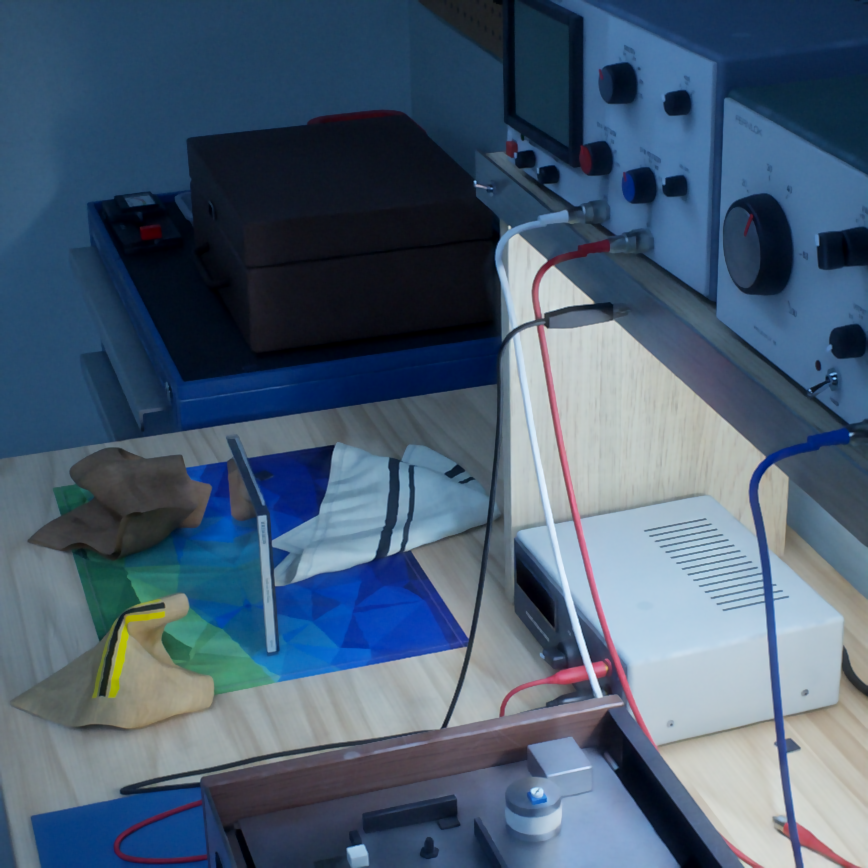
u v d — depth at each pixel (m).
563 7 1.211
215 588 1.586
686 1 1.162
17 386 2.632
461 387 1.993
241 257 1.947
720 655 1.336
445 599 1.562
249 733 1.394
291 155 2.123
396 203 1.960
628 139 1.158
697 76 1.061
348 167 2.076
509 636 1.507
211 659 1.486
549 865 1.118
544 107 1.268
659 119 1.114
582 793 1.181
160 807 1.312
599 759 1.213
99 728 1.405
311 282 1.957
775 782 1.322
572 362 1.477
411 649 1.492
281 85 2.577
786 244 0.964
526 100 1.295
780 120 0.967
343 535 1.653
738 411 1.032
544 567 1.443
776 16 1.121
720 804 1.301
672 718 1.343
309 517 1.697
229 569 1.614
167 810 1.308
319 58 2.578
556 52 1.234
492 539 1.653
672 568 1.430
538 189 1.326
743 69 1.046
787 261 0.967
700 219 1.087
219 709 1.424
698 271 1.100
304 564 1.586
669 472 1.543
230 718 1.413
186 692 1.409
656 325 1.124
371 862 1.125
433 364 1.973
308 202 1.971
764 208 0.969
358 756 1.178
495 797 1.180
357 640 1.506
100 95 2.509
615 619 1.365
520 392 1.473
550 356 1.469
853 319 0.918
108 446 1.844
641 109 1.134
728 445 1.550
